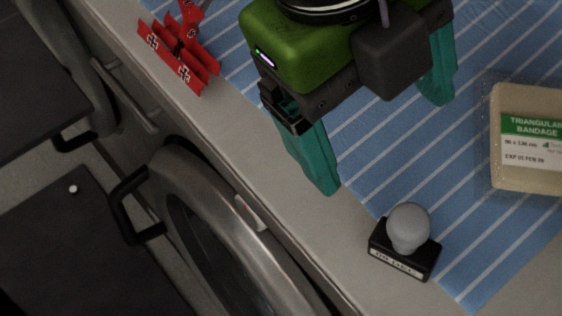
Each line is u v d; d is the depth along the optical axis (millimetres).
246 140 673
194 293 1575
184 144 985
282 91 392
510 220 624
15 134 662
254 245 805
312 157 417
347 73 376
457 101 687
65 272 1592
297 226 628
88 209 1668
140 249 1615
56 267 1599
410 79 371
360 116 682
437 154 659
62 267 1598
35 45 713
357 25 359
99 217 1657
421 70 372
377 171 651
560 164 617
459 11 741
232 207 823
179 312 1541
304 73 357
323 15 345
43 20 1062
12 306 1301
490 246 613
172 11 751
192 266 1160
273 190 646
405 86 372
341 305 612
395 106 686
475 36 726
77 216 1660
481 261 606
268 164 659
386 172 651
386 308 590
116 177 1723
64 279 1584
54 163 1746
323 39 352
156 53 726
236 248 815
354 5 343
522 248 611
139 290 1567
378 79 360
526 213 627
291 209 636
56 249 1620
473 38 724
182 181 876
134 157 1324
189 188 863
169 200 1039
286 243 643
